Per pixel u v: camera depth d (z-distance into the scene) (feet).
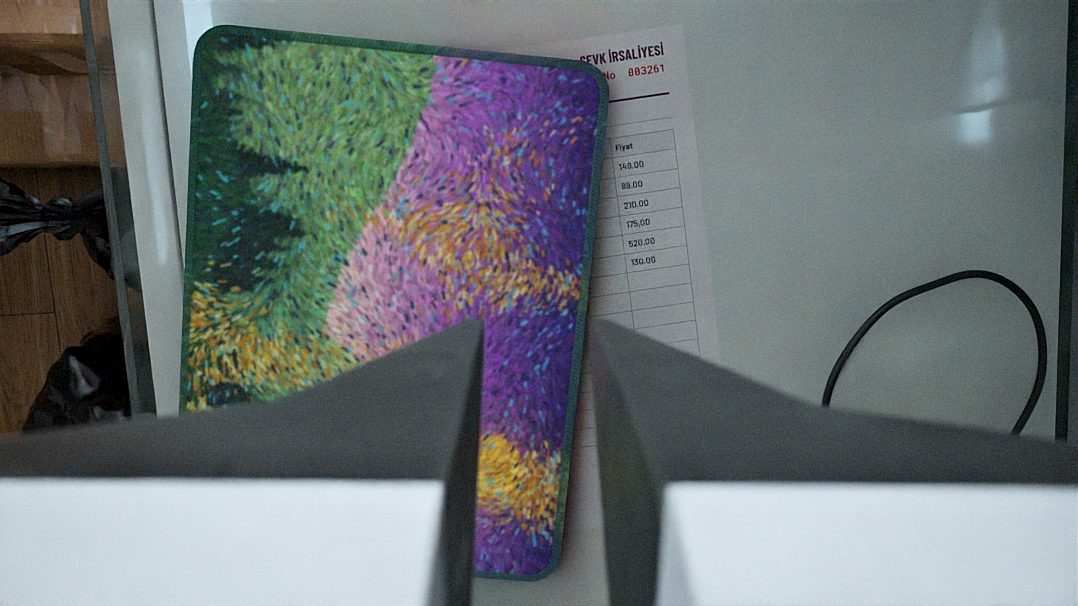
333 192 1.138
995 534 0.173
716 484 0.201
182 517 0.175
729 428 0.230
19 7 2.977
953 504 0.182
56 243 4.368
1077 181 1.353
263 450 0.211
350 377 0.281
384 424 0.231
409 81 1.120
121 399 3.617
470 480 0.288
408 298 1.160
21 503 0.179
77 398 3.660
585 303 1.165
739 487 0.186
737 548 0.169
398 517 0.176
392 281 1.156
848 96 1.174
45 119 3.792
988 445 0.218
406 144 1.131
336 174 1.135
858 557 0.167
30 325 4.425
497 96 1.124
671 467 0.207
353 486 0.185
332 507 0.179
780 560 0.166
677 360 0.309
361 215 1.143
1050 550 0.169
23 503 0.179
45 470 0.203
